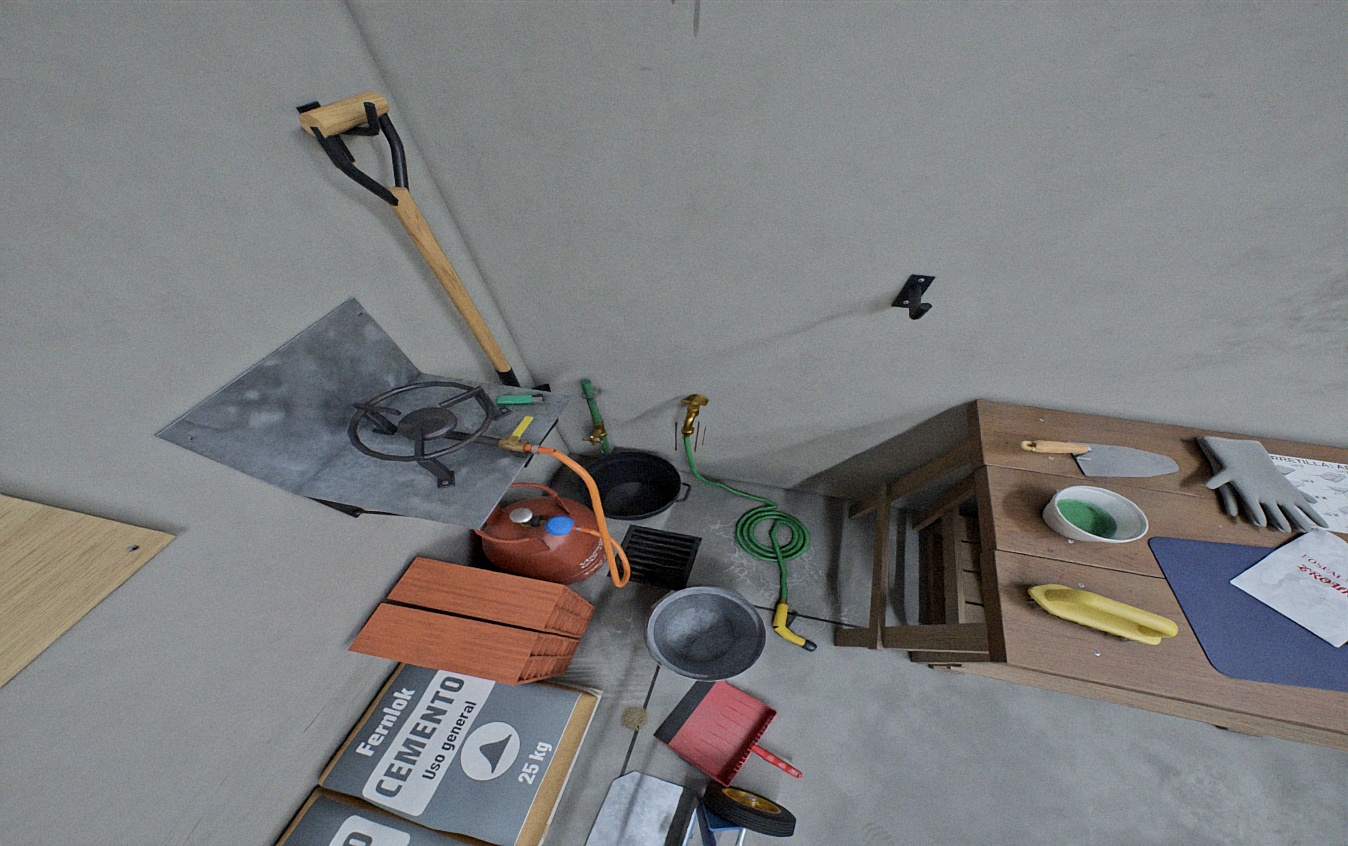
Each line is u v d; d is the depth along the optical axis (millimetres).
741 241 750
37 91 365
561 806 1107
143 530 513
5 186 365
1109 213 597
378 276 720
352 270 674
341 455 744
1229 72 454
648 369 1153
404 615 919
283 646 774
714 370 1099
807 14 478
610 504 1658
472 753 940
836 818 1091
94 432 462
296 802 932
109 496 489
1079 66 472
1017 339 822
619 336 1052
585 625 1377
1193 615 680
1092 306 729
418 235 693
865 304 819
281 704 811
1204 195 556
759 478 1661
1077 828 1078
